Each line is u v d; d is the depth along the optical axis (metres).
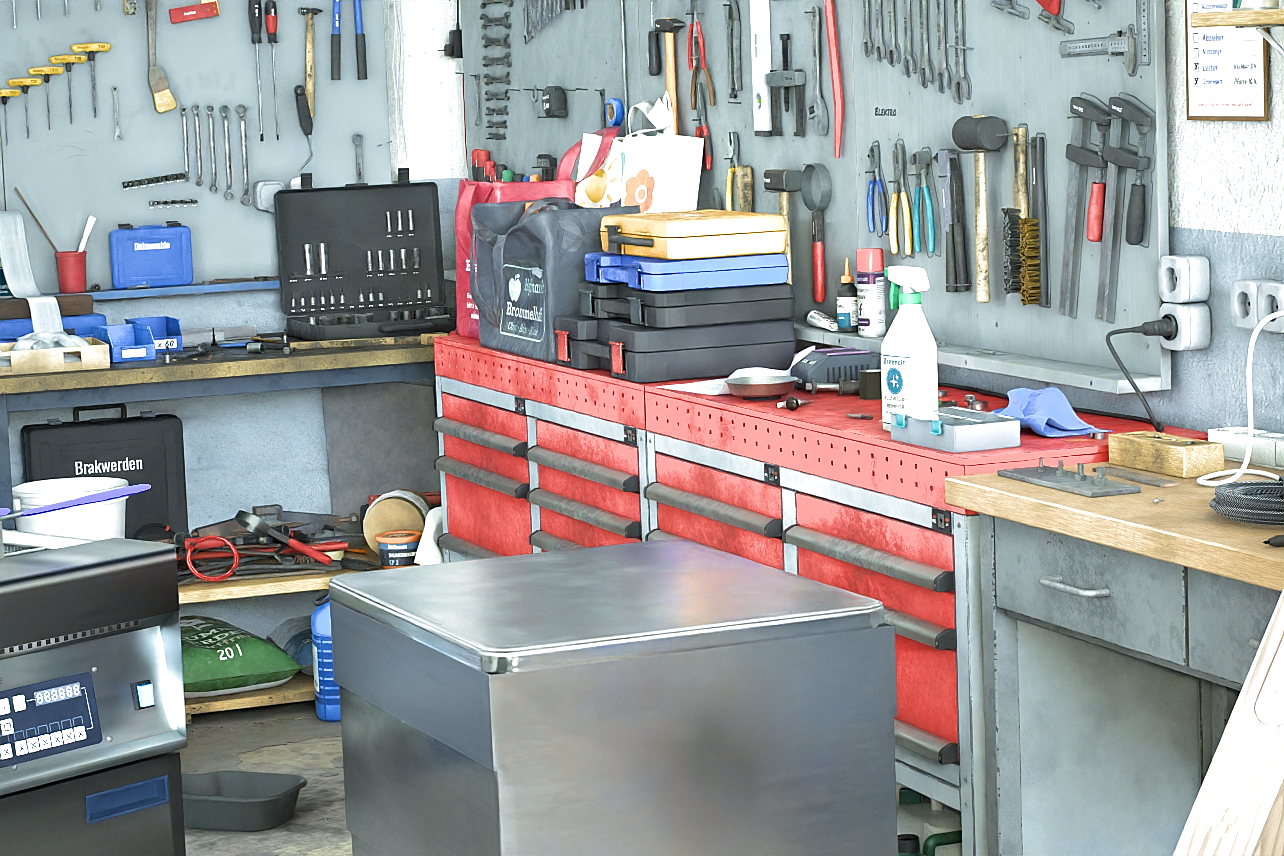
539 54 7.268
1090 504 4.143
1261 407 4.568
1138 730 4.670
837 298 5.696
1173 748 4.697
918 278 4.780
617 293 5.951
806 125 5.906
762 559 5.224
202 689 7.213
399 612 3.860
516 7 7.391
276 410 7.857
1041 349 5.114
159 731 4.258
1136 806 4.682
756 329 5.771
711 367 5.744
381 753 3.989
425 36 7.903
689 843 3.697
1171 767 4.699
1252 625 3.798
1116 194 4.847
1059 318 5.049
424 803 3.845
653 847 3.678
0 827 4.041
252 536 7.451
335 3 7.752
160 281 7.621
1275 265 4.502
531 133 7.365
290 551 7.472
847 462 4.876
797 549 5.088
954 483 4.428
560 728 3.613
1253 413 4.590
